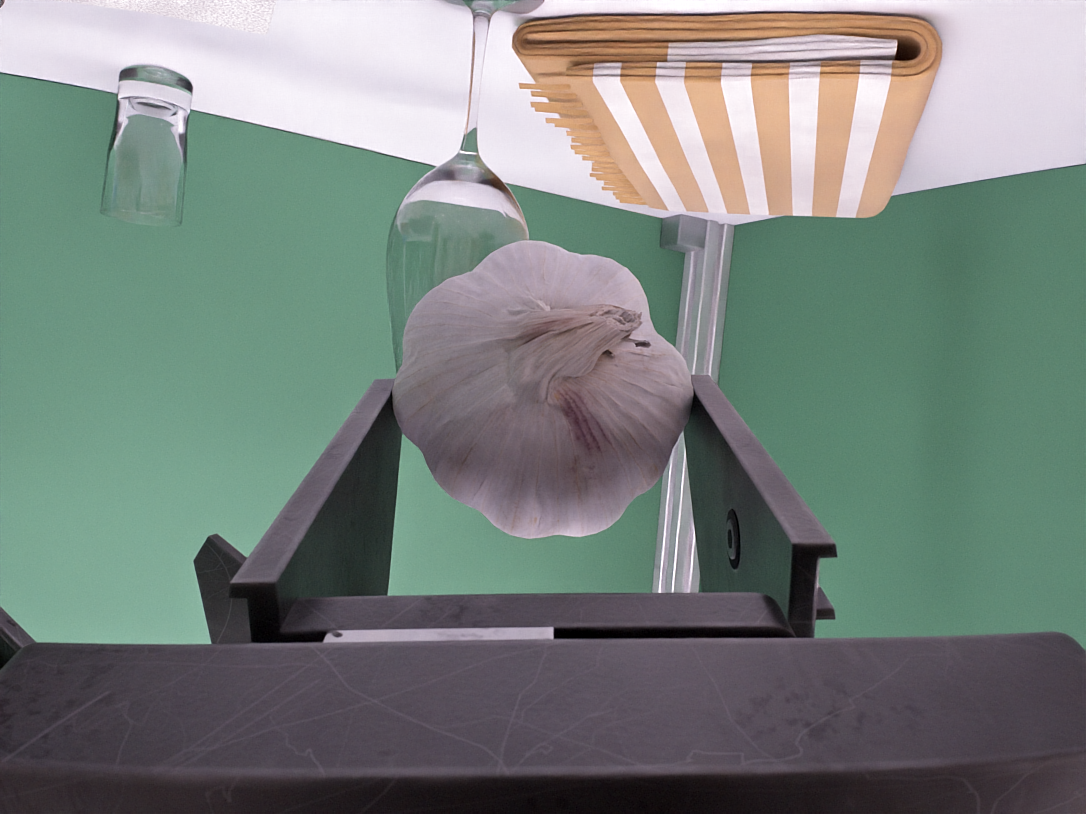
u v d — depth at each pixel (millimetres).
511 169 917
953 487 798
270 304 861
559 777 64
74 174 776
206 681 76
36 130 759
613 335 128
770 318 1014
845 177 690
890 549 849
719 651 79
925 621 810
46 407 774
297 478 881
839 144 609
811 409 949
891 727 69
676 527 1063
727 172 707
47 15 607
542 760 66
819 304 953
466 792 65
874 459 874
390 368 921
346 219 893
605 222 1039
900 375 857
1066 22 471
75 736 68
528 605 94
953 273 816
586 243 1028
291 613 94
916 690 73
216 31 622
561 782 64
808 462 946
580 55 543
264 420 863
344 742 68
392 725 70
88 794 65
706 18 521
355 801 65
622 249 1052
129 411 806
